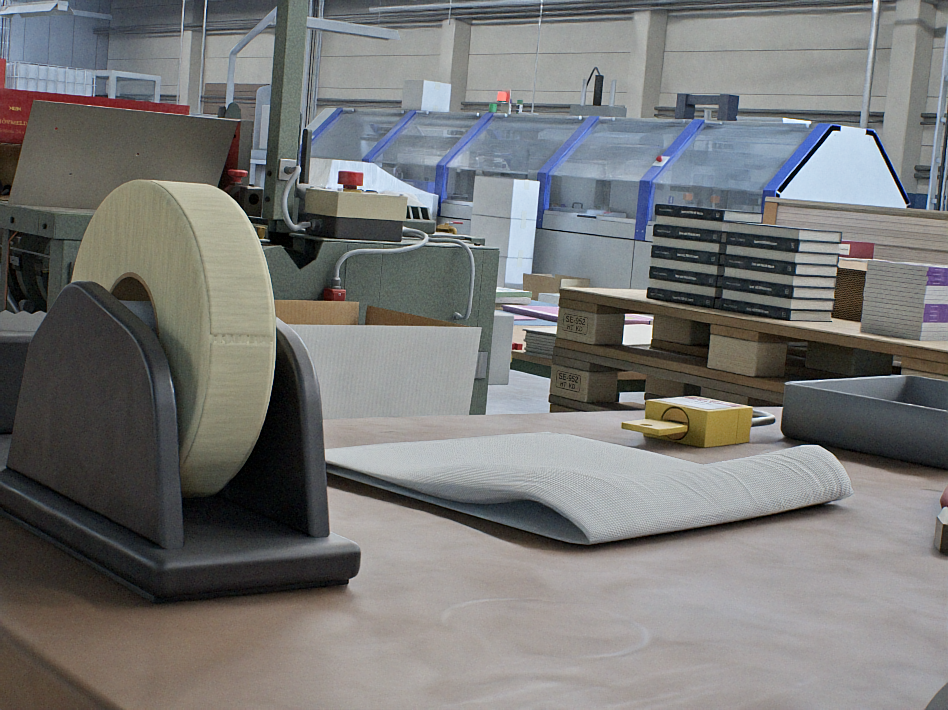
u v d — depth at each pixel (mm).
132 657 402
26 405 534
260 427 491
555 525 593
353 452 685
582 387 3959
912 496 729
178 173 3182
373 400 2649
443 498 614
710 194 9817
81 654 401
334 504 605
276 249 2993
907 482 766
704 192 10464
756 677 431
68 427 507
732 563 564
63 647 406
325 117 13896
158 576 447
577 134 11200
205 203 494
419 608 471
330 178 11350
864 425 841
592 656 437
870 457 834
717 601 509
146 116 3066
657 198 10566
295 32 3106
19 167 3010
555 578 520
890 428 831
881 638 481
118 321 479
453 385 2741
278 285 3007
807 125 9696
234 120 3163
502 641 444
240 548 466
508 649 437
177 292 483
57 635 415
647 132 10740
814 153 9541
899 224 5506
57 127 2993
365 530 566
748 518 634
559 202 10946
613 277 10492
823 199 9645
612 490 591
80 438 500
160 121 3087
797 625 488
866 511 683
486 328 3318
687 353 4131
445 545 553
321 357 2569
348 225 3091
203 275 474
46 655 399
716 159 10267
